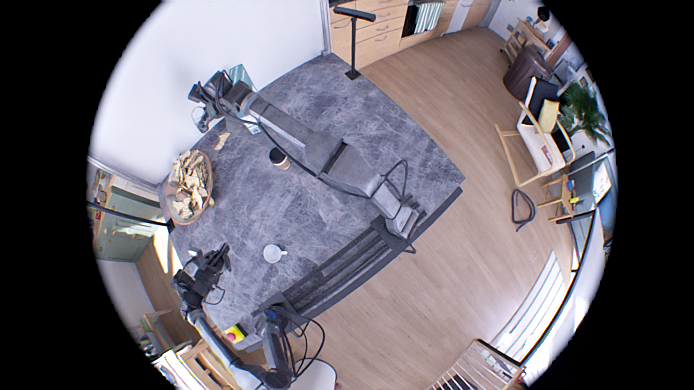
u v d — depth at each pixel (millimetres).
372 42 1423
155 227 1293
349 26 1123
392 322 1246
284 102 866
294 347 1164
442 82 1771
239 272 680
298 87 888
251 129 780
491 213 1443
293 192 762
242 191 762
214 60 558
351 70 869
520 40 1515
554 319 578
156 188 730
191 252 398
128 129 395
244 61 678
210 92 359
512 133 1624
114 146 353
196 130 767
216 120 830
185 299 297
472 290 1288
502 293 1260
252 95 357
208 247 700
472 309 1244
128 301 760
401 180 775
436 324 1228
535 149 1206
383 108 855
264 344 399
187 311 287
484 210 1450
